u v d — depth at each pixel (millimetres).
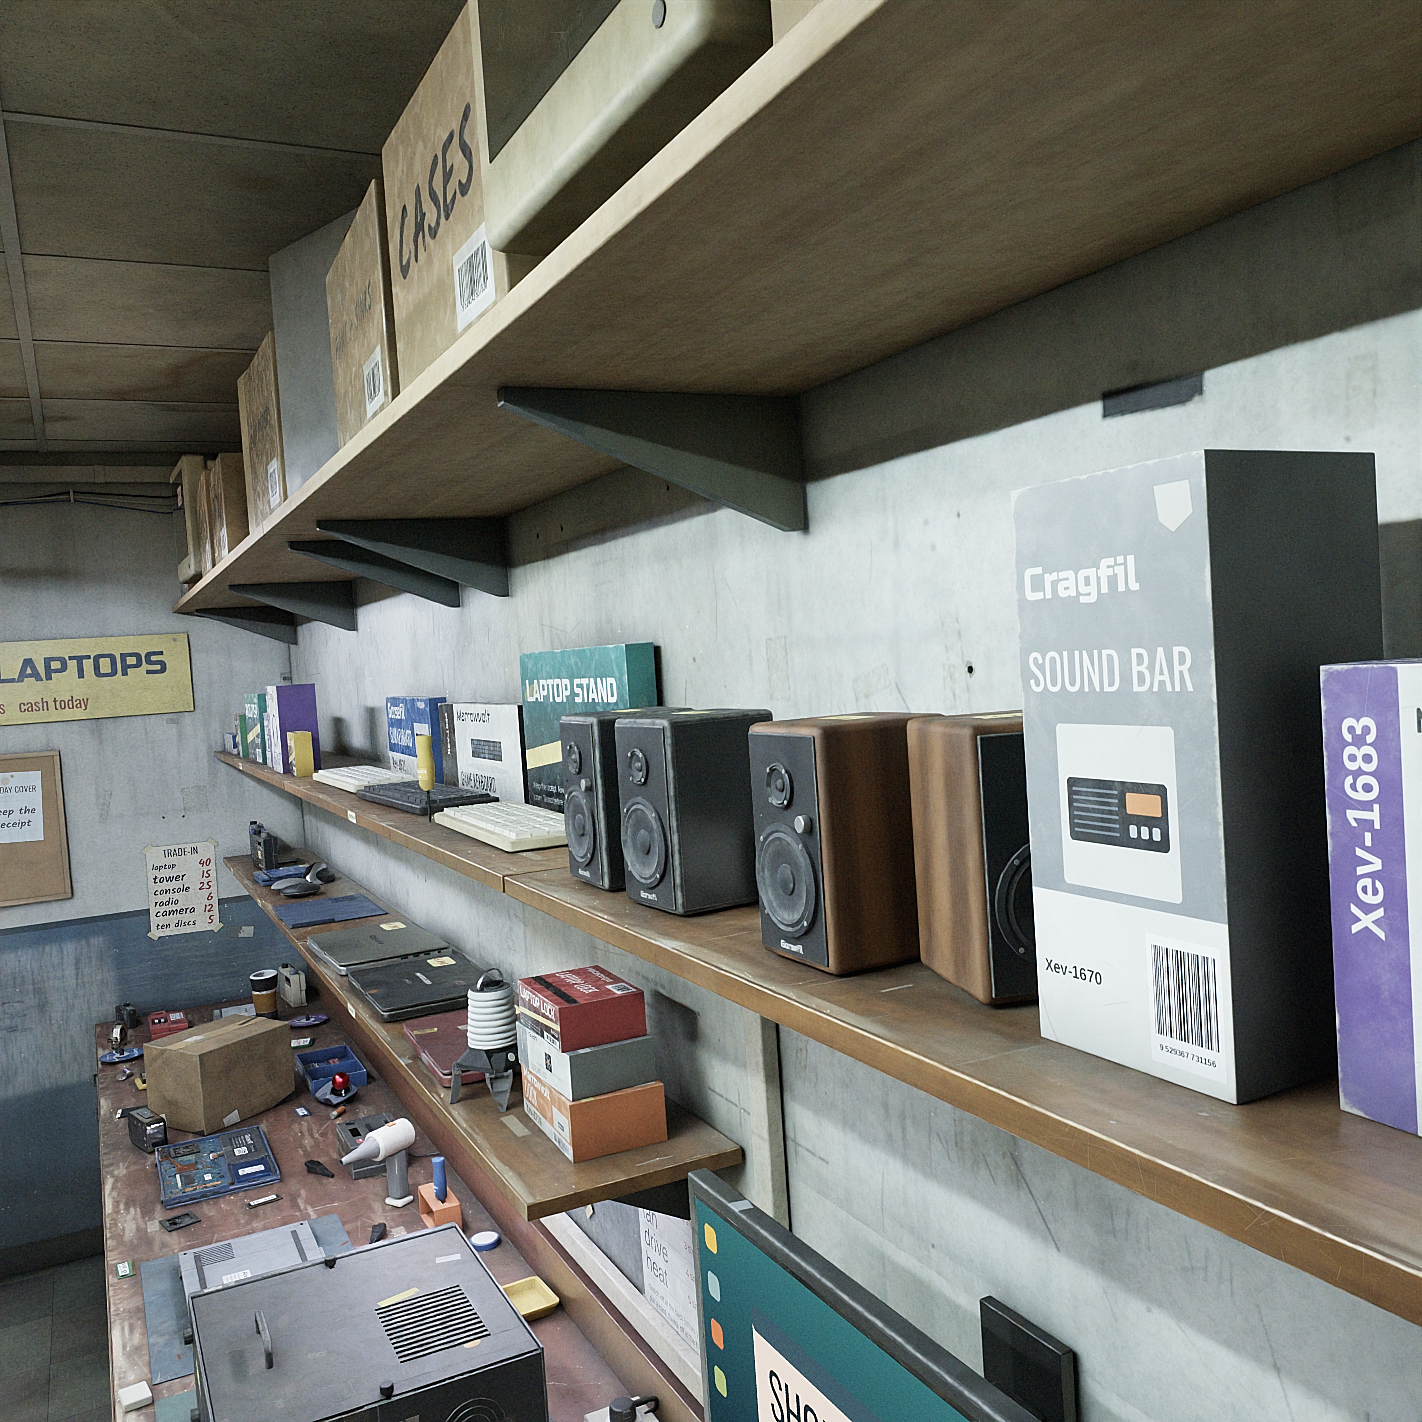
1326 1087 588
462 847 1560
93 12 1429
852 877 834
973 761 733
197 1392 1782
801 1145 1353
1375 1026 540
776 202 687
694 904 1057
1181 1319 881
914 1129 1158
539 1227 2181
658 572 1564
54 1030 4004
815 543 1231
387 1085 3257
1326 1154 515
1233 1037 571
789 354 1049
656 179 665
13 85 1587
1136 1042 624
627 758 1104
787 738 854
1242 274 768
